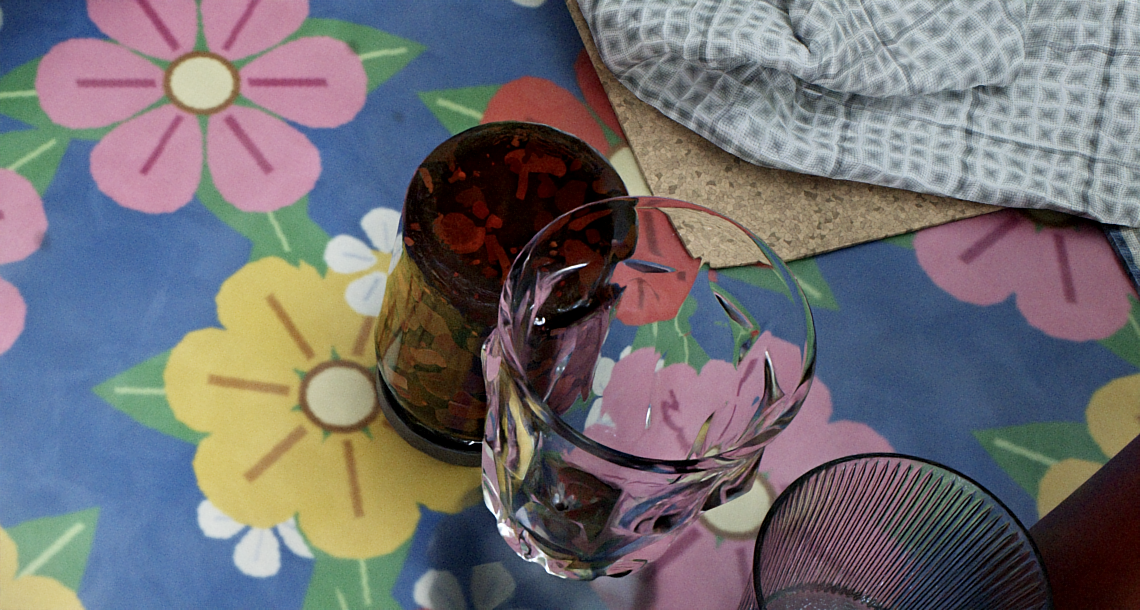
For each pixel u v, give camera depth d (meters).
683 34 0.761
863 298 0.764
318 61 0.801
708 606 0.712
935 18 0.786
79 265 0.761
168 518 0.720
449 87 0.797
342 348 0.750
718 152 0.785
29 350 0.745
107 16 0.807
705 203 0.776
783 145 0.770
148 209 0.771
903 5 0.789
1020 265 0.771
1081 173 0.776
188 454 0.730
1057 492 0.734
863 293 0.765
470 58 0.803
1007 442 0.741
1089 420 0.746
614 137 0.790
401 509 0.724
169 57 0.800
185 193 0.775
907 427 0.743
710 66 0.764
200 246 0.765
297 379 0.744
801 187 0.780
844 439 0.740
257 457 0.731
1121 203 0.771
